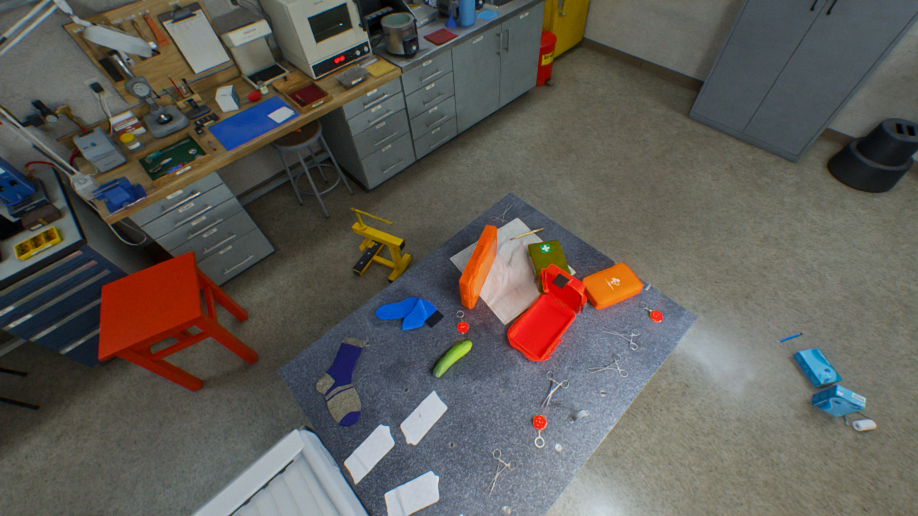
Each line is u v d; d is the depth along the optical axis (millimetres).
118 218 1859
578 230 2759
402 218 2919
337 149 2978
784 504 1756
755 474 1831
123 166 2043
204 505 1014
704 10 3267
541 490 1101
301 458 1110
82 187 1846
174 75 2283
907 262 2460
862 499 1752
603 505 1791
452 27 2787
